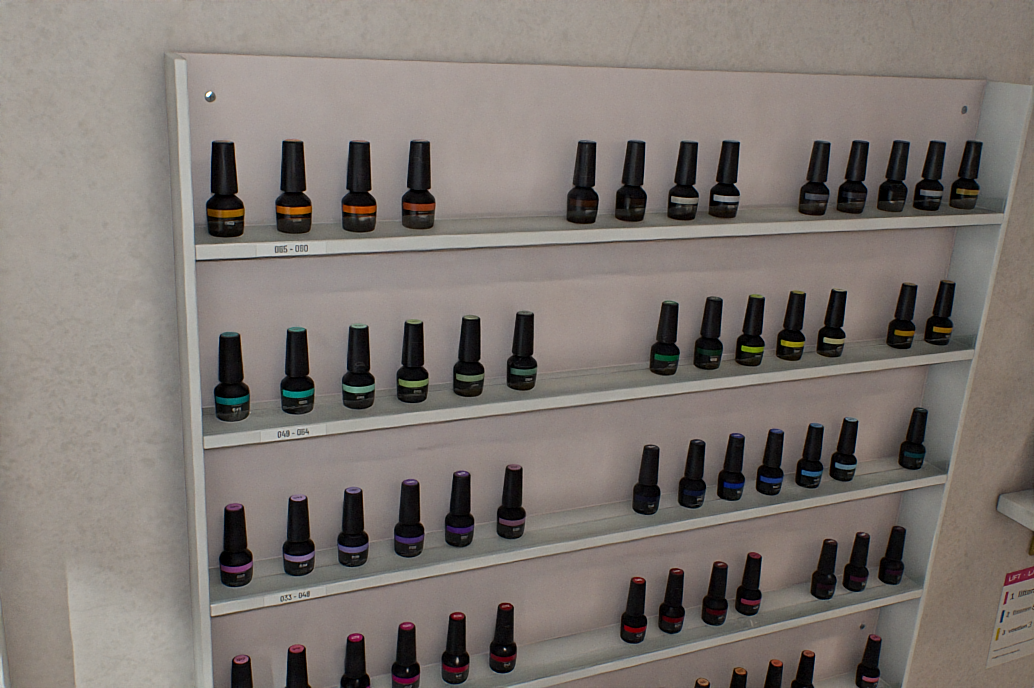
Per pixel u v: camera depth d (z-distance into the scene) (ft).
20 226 2.369
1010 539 4.324
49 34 2.269
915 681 4.369
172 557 2.787
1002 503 4.174
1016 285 3.834
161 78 2.392
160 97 2.404
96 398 2.566
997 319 3.851
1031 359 4.006
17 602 2.650
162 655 2.869
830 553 3.694
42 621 2.693
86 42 2.304
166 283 2.547
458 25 2.642
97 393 2.563
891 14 3.197
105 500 2.659
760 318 3.196
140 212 2.468
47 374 2.499
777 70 3.089
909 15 3.227
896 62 3.266
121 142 2.400
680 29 2.910
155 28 2.353
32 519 2.597
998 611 4.450
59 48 2.286
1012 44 3.443
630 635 3.401
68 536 2.649
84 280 2.465
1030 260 3.821
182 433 2.687
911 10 3.224
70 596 2.703
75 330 2.493
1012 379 3.997
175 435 2.681
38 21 2.252
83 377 2.536
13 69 2.262
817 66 3.145
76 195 2.397
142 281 2.521
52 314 2.459
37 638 2.703
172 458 2.697
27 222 2.372
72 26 2.282
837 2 3.100
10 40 2.242
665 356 3.079
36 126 2.316
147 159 2.436
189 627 2.875
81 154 2.373
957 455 4.007
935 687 4.443
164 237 2.509
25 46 2.257
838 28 3.132
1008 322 3.881
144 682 2.872
